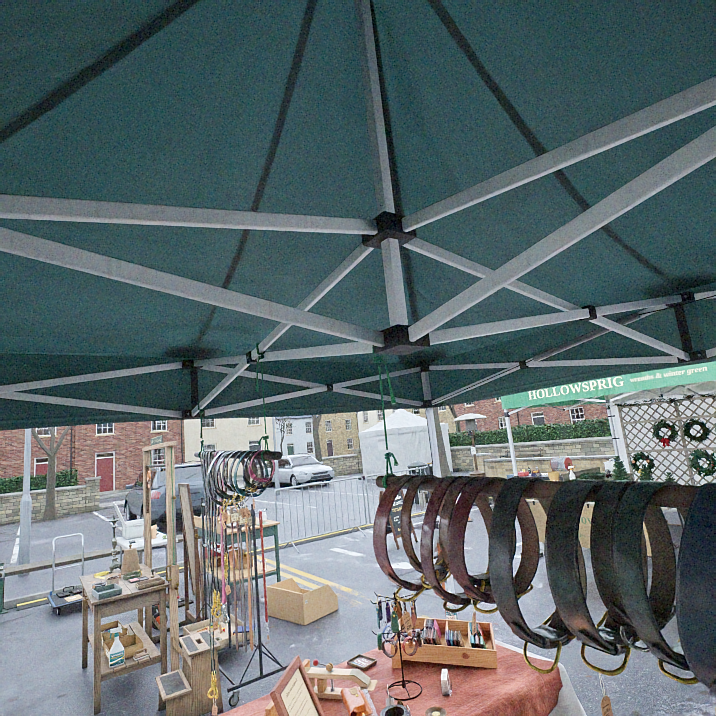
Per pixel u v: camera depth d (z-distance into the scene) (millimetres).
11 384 1719
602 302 1986
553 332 2271
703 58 1086
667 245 1555
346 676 1886
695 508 461
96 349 1894
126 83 1196
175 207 680
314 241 1748
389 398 2763
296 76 1329
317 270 1874
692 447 7316
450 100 1392
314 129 1450
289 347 2312
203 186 1423
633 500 510
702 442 7096
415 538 7848
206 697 3196
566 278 1848
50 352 1834
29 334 1688
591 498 578
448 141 1496
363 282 2063
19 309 1565
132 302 1681
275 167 1472
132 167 1316
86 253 615
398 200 1830
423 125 1496
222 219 720
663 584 564
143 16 1089
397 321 895
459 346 2674
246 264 1707
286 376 2427
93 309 1656
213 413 2126
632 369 1972
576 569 516
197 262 1611
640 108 1201
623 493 545
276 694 1421
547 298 1247
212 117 1311
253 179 1465
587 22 1115
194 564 4746
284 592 4900
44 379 1815
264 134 1389
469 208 1669
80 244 1428
